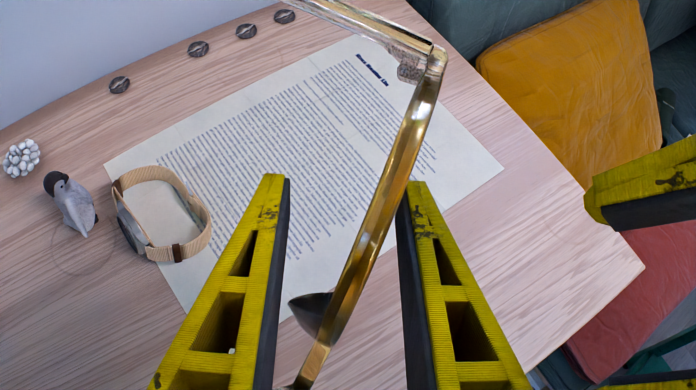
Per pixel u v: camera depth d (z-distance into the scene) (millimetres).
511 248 425
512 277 412
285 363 369
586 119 687
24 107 454
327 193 439
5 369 343
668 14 958
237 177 441
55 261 392
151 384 60
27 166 423
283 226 90
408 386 78
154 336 371
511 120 491
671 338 976
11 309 368
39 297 376
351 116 479
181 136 458
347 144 464
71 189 369
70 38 430
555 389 762
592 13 686
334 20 106
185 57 506
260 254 81
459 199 444
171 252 381
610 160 762
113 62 486
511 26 669
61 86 466
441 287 78
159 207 422
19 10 372
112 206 421
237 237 84
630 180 57
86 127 458
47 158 439
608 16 692
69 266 391
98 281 388
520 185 456
